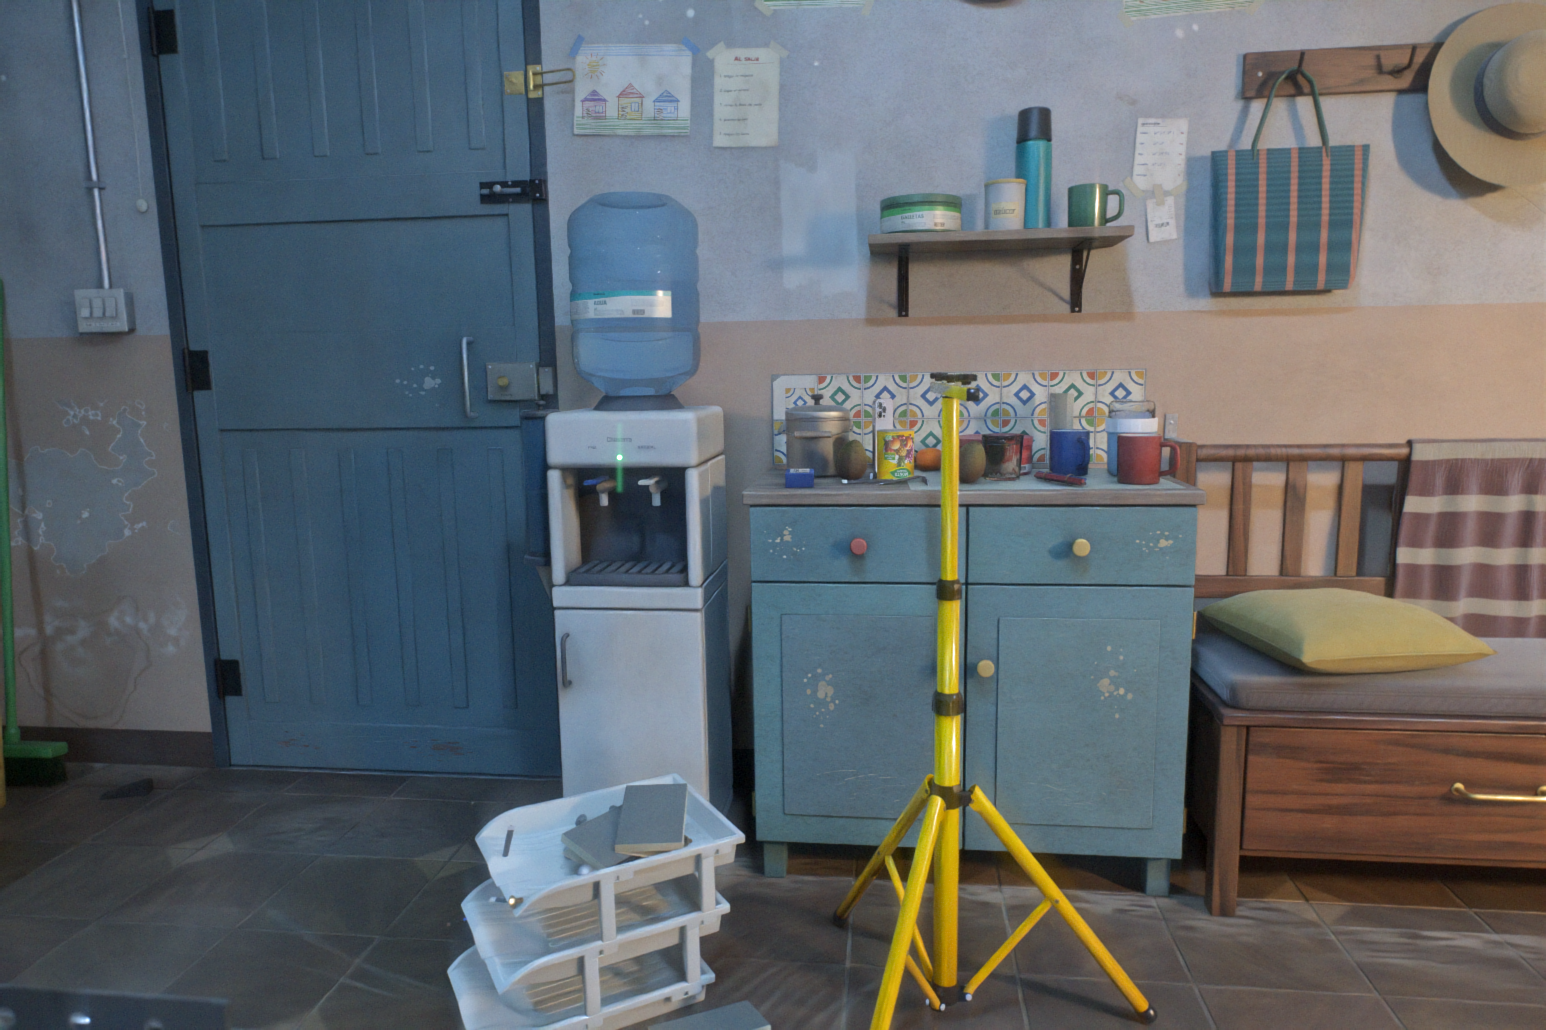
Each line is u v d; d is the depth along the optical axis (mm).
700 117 2240
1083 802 1884
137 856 2163
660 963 1735
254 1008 1636
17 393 2557
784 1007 1615
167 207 2430
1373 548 2196
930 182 2198
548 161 2297
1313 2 2051
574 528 2069
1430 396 2135
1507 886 1945
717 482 2148
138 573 2591
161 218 2436
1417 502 2052
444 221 2366
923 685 1889
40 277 2501
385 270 2402
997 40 2138
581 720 2042
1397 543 2066
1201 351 2180
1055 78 2134
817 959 1744
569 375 2367
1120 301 2186
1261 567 2232
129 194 2438
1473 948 1744
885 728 1911
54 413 2553
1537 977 1659
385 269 2401
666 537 2091
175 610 2594
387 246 2392
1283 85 2065
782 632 1909
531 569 2457
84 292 2449
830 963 1735
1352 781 1783
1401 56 2029
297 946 1811
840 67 2186
